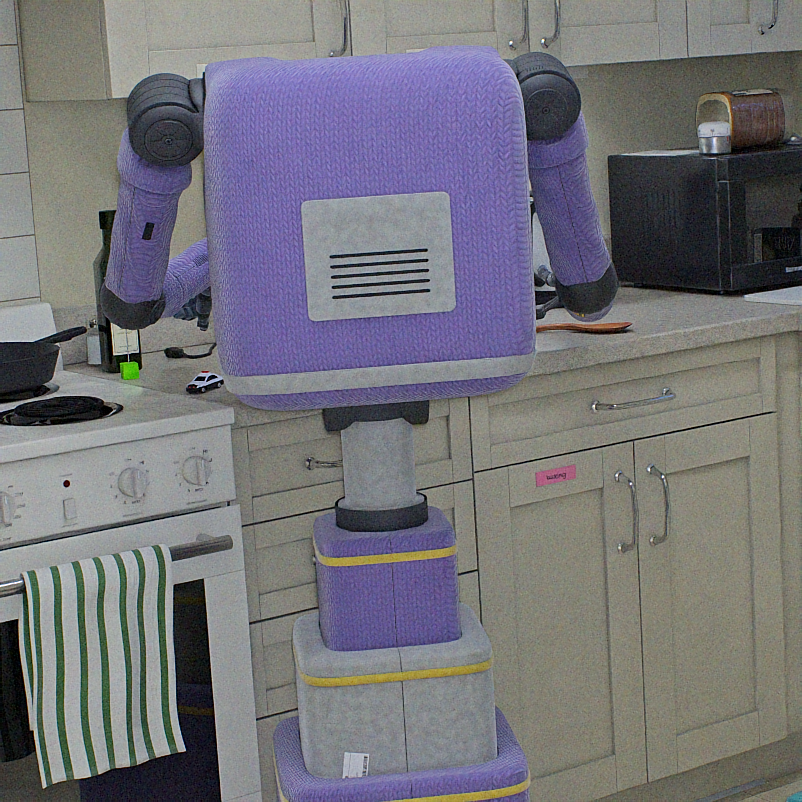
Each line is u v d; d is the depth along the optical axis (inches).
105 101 141.72
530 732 138.17
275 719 126.16
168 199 110.31
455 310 104.32
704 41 154.85
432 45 140.98
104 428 115.73
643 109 168.99
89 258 142.29
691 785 150.27
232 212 102.73
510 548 135.13
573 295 116.76
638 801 147.47
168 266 120.62
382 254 103.37
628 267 164.48
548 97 109.11
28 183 138.88
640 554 141.64
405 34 140.01
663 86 169.94
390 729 109.29
